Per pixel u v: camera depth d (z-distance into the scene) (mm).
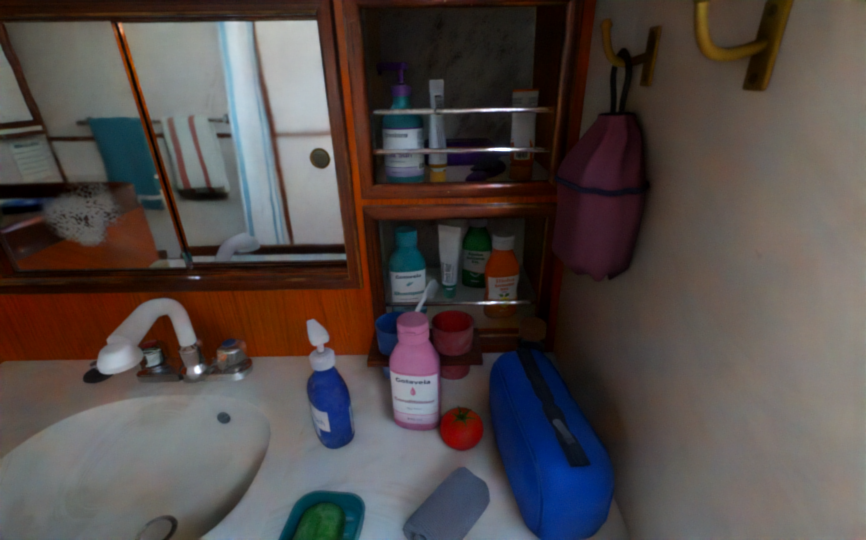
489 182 605
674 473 359
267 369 712
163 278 671
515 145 666
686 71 332
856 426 200
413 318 525
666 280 366
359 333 726
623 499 462
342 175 592
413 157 656
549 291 678
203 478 673
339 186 600
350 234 631
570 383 647
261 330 721
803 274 228
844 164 204
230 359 670
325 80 540
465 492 437
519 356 543
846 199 203
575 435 420
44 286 664
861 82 195
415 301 775
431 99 614
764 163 254
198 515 620
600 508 400
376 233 632
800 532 232
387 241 987
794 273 233
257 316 709
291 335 726
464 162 789
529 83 883
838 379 208
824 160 214
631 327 435
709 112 304
